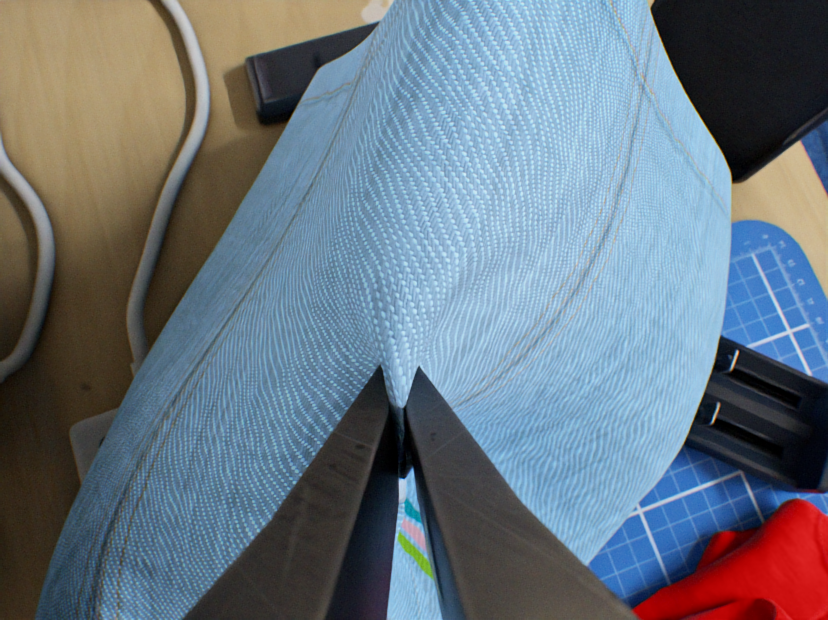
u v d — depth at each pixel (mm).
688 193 195
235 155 307
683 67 277
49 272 285
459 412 175
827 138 1276
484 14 109
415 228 97
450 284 99
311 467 79
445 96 105
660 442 223
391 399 92
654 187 174
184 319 214
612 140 141
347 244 104
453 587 64
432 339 106
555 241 129
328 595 60
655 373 203
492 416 195
